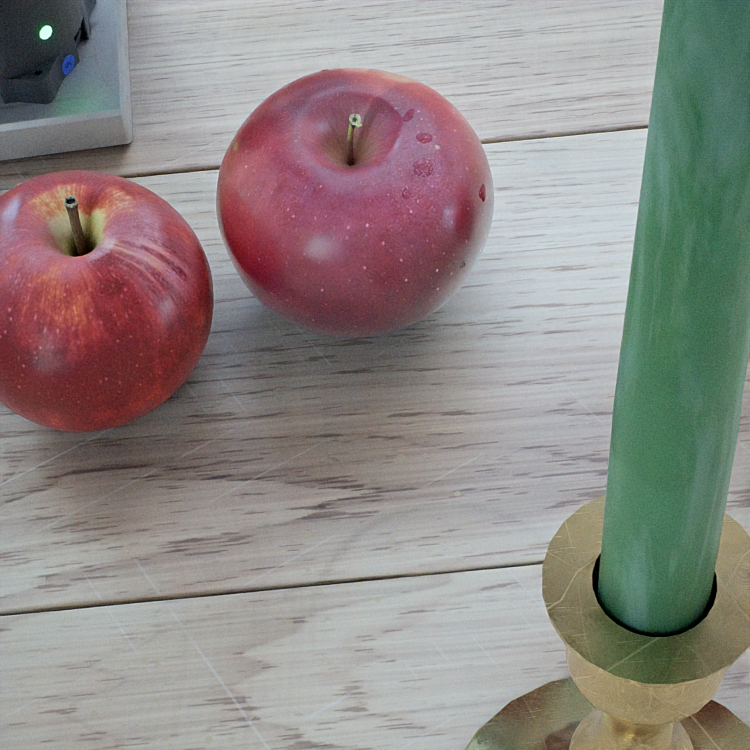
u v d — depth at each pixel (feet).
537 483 1.557
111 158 1.850
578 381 1.626
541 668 1.441
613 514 0.951
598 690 1.061
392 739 1.408
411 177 1.500
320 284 1.507
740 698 1.413
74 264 1.489
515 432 1.594
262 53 1.941
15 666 1.471
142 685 1.453
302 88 1.567
